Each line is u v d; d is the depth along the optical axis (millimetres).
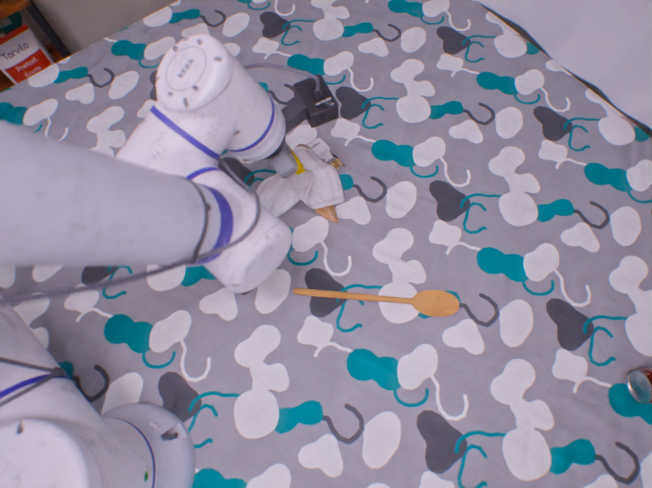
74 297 768
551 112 906
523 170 852
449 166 859
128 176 301
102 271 786
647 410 673
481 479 642
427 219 814
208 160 511
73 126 919
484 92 931
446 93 932
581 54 905
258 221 454
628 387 685
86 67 986
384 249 792
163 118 483
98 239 277
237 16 1039
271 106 565
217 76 459
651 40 780
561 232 797
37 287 777
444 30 1006
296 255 791
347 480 645
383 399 690
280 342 729
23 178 220
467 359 711
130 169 310
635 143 872
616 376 695
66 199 245
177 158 485
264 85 951
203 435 674
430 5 1040
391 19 1024
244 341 731
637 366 700
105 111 933
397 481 643
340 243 798
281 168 661
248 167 868
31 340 534
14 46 1315
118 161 306
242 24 1028
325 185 794
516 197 828
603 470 642
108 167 286
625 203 818
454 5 1039
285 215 823
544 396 686
